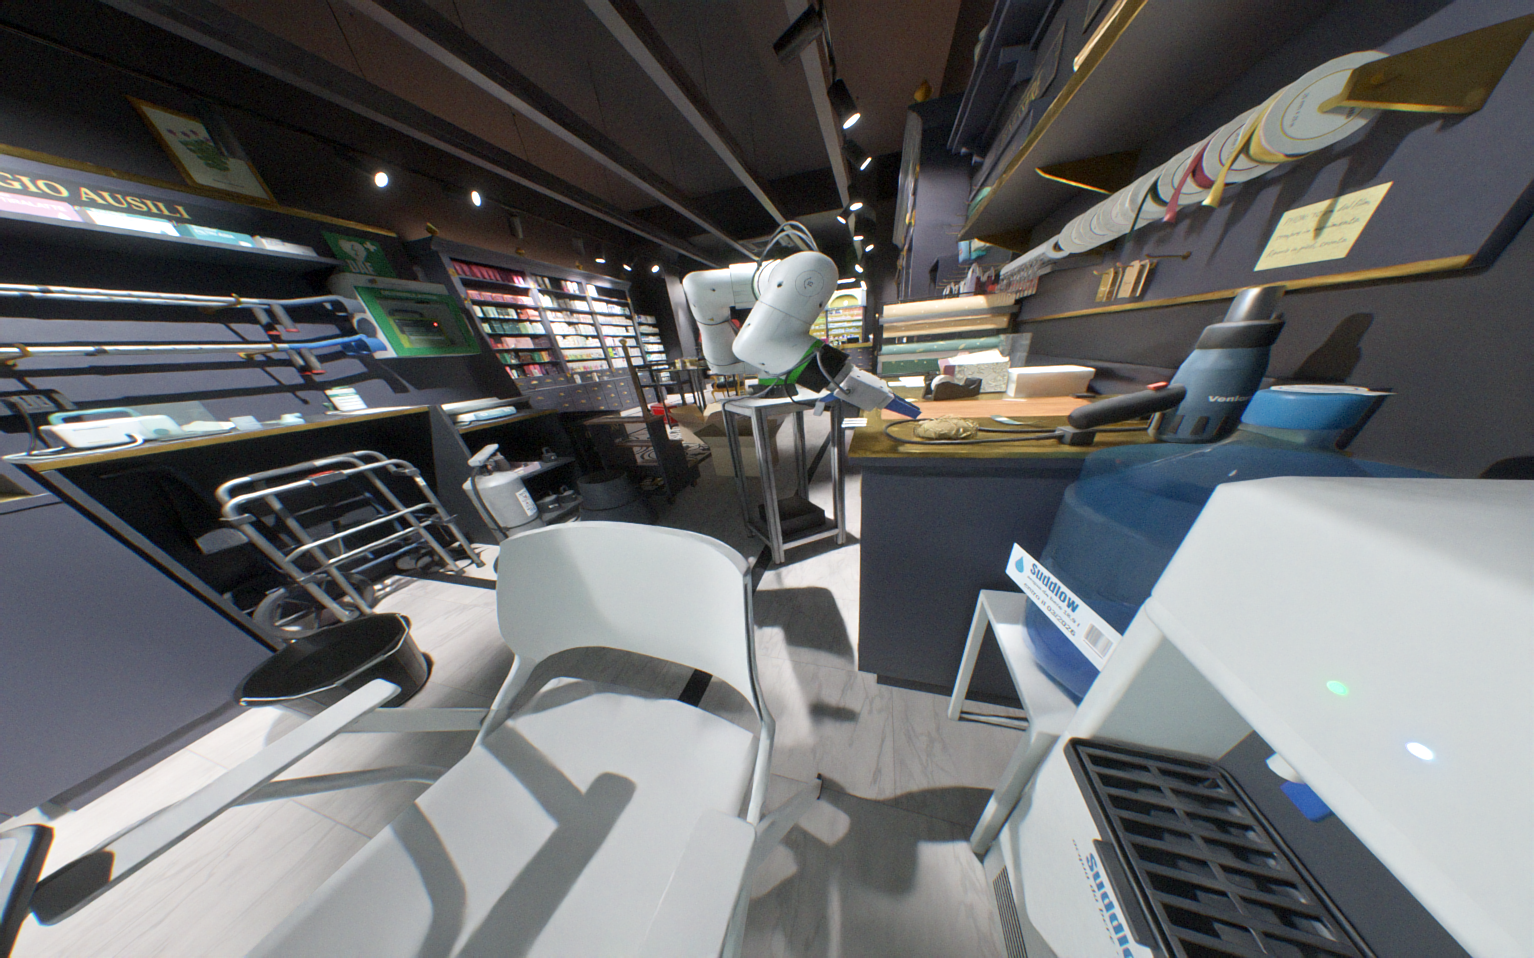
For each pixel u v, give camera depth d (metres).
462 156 3.575
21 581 0.784
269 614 1.255
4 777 0.776
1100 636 0.388
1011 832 0.523
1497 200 0.339
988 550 0.668
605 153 3.777
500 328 4.873
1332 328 0.474
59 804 0.840
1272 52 0.546
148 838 0.329
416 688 1.101
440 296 1.804
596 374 6.501
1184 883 0.278
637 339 7.598
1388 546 0.157
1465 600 0.133
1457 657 0.134
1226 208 0.609
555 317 5.674
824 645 1.157
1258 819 0.298
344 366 1.613
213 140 2.413
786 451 3.356
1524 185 0.325
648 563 0.534
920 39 3.668
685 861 0.288
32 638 0.796
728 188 6.645
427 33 2.296
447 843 0.447
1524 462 0.330
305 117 3.384
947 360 1.193
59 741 0.827
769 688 1.026
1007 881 0.530
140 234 1.030
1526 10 0.328
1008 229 1.396
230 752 0.970
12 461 0.867
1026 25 1.414
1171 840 0.301
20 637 0.785
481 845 0.445
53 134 2.367
